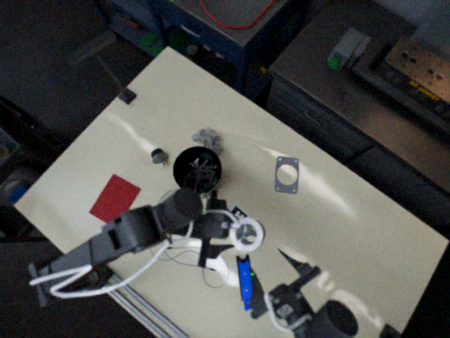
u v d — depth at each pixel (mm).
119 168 983
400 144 1052
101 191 959
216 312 865
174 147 1008
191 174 982
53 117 1958
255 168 994
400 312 874
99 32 2165
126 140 1012
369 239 936
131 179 973
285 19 1313
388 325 852
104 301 1643
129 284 881
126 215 411
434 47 1067
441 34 1008
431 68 947
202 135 1020
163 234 424
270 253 917
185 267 899
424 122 1080
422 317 1159
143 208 450
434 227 1807
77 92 2016
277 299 388
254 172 990
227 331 851
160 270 895
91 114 1970
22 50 2108
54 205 942
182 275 892
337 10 1222
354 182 989
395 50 961
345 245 929
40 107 1977
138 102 1054
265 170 993
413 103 1019
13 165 927
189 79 1085
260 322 860
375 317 869
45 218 929
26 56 2093
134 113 1041
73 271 418
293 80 1115
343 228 944
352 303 880
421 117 1028
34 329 1589
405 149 1047
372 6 1235
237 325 856
